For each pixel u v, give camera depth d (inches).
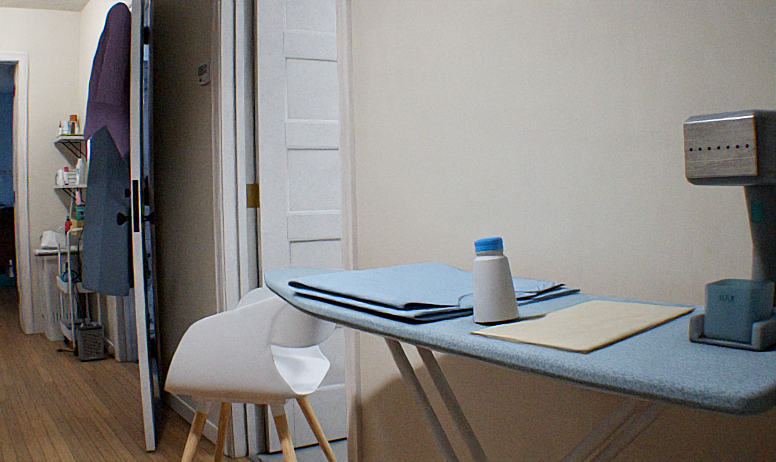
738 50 35.84
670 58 39.99
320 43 107.34
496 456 52.70
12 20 186.16
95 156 116.72
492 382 53.44
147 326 125.88
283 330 72.16
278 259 102.42
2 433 102.33
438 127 59.32
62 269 178.42
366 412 68.70
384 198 66.08
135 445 102.45
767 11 33.99
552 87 48.46
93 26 180.45
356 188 70.16
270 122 102.70
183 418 117.16
